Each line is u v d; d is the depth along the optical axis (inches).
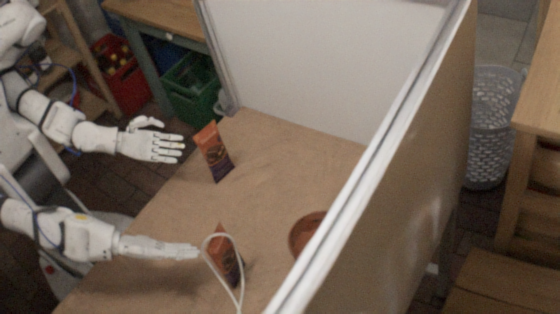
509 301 35.68
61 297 54.84
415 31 41.12
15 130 42.85
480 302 36.24
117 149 46.24
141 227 47.50
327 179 50.54
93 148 44.38
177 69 101.39
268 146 55.50
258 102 59.35
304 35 48.21
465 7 33.74
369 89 48.07
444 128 33.93
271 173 52.15
